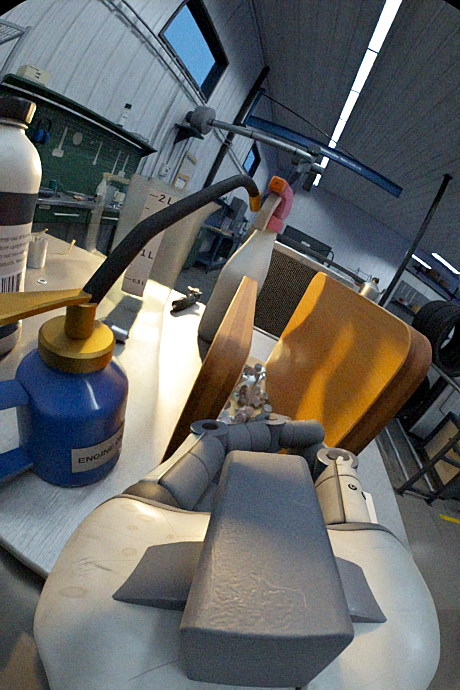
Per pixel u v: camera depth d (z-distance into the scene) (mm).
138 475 171
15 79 571
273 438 120
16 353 203
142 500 52
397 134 3363
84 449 126
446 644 547
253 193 186
